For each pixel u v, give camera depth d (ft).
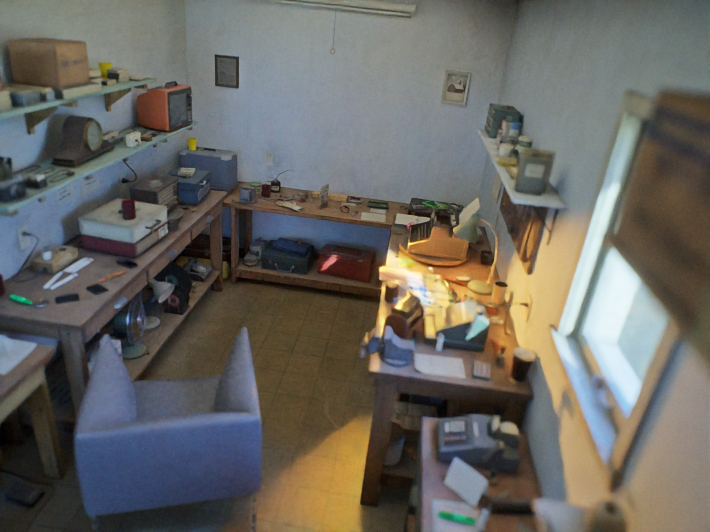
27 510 7.955
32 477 8.497
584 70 6.999
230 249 15.289
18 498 7.956
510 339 8.475
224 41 13.907
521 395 7.261
